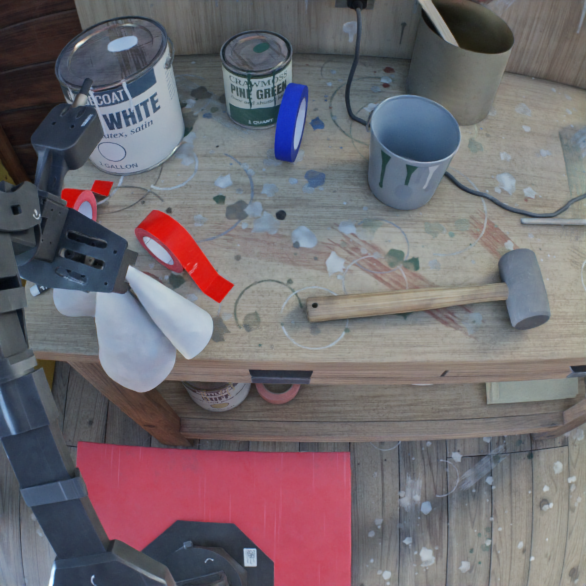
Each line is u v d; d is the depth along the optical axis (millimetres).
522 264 686
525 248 700
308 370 722
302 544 746
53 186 390
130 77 648
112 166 795
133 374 641
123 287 413
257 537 751
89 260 442
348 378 858
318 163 824
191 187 804
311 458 804
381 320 715
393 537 1404
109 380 911
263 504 773
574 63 871
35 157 1339
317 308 695
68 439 1514
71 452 1497
